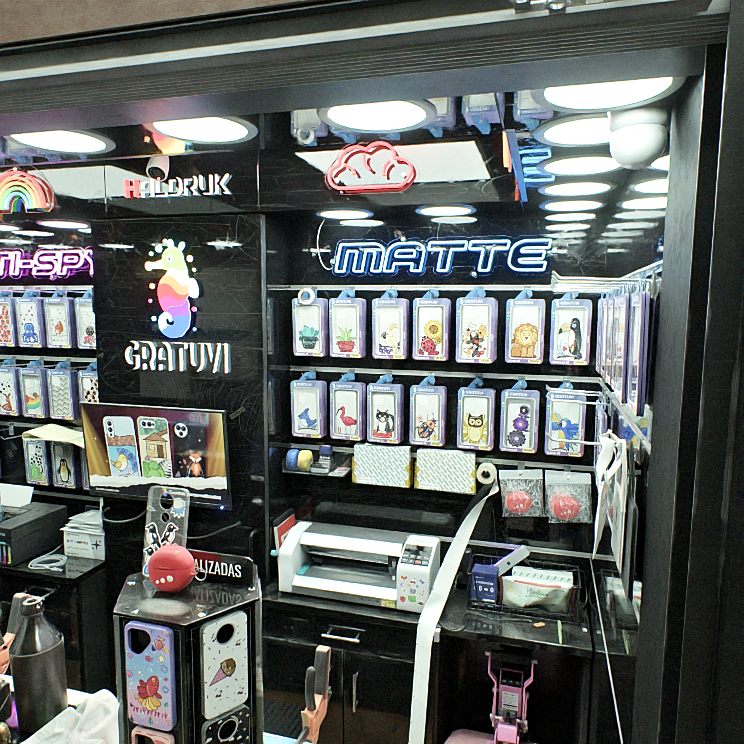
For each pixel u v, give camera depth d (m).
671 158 0.878
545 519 1.979
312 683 1.153
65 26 0.575
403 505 2.110
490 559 2.045
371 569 2.050
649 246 1.040
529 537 2.000
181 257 1.983
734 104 0.445
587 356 1.838
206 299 1.999
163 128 1.024
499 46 0.512
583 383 1.898
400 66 0.559
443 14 0.497
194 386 2.049
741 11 0.438
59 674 1.191
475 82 0.676
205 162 1.945
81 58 0.596
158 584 0.947
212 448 1.956
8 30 0.594
